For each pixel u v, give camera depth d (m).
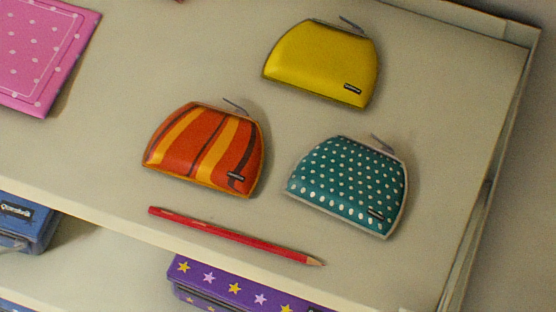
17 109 1.449
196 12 1.525
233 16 1.523
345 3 1.534
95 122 1.454
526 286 1.927
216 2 1.532
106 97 1.469
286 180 1.414
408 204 1.412
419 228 1.399
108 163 1.430
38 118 1.455
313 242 1.389
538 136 1.653
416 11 1.529
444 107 1.470
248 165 1.412
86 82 1.478
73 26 1.509
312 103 1.470
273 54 1.484
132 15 1.522
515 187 1.751
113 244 1.679
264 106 1.467
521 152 1.689
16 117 1.455
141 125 1.453
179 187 1.417
